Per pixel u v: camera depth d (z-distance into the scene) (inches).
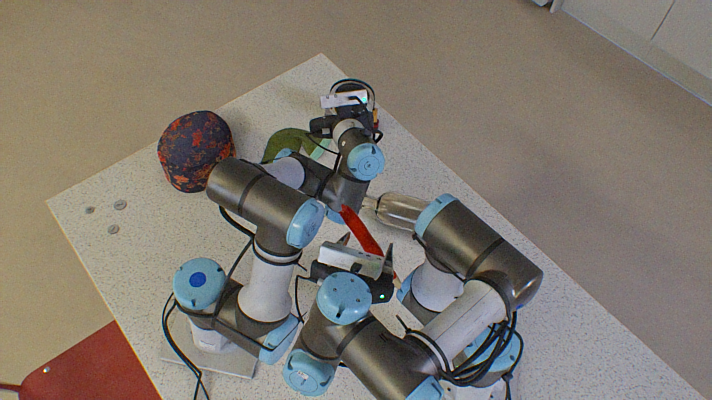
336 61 101.42
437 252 29.65
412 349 23.72
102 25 106.27
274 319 34.26
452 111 94.90
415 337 24.55
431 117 94.10
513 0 111.61
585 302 44.77
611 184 86.73
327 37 105.00
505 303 26.37
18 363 70.47
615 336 43.22
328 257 30.21
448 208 29.08
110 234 47.83
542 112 94.96
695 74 95.51
